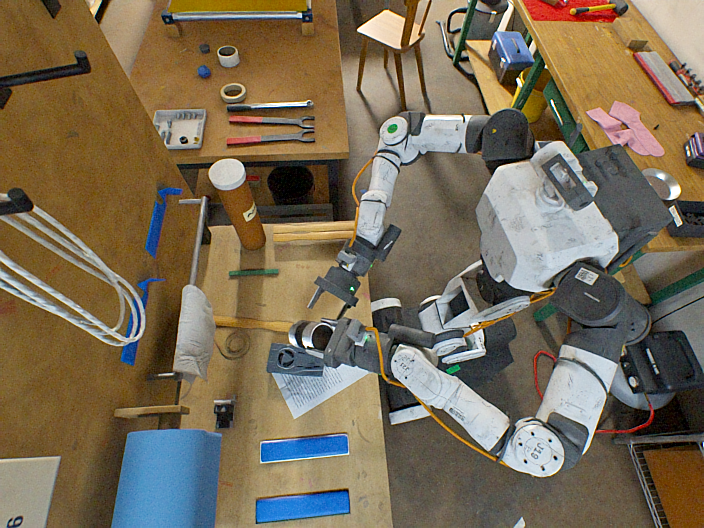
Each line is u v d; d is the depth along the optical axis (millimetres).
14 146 432
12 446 408
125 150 682
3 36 419
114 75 653
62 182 512
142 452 548
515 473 1680
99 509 552
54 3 501
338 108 1536
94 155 588
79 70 392
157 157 814
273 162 1487
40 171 472
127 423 644
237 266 1126
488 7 2873
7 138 422
